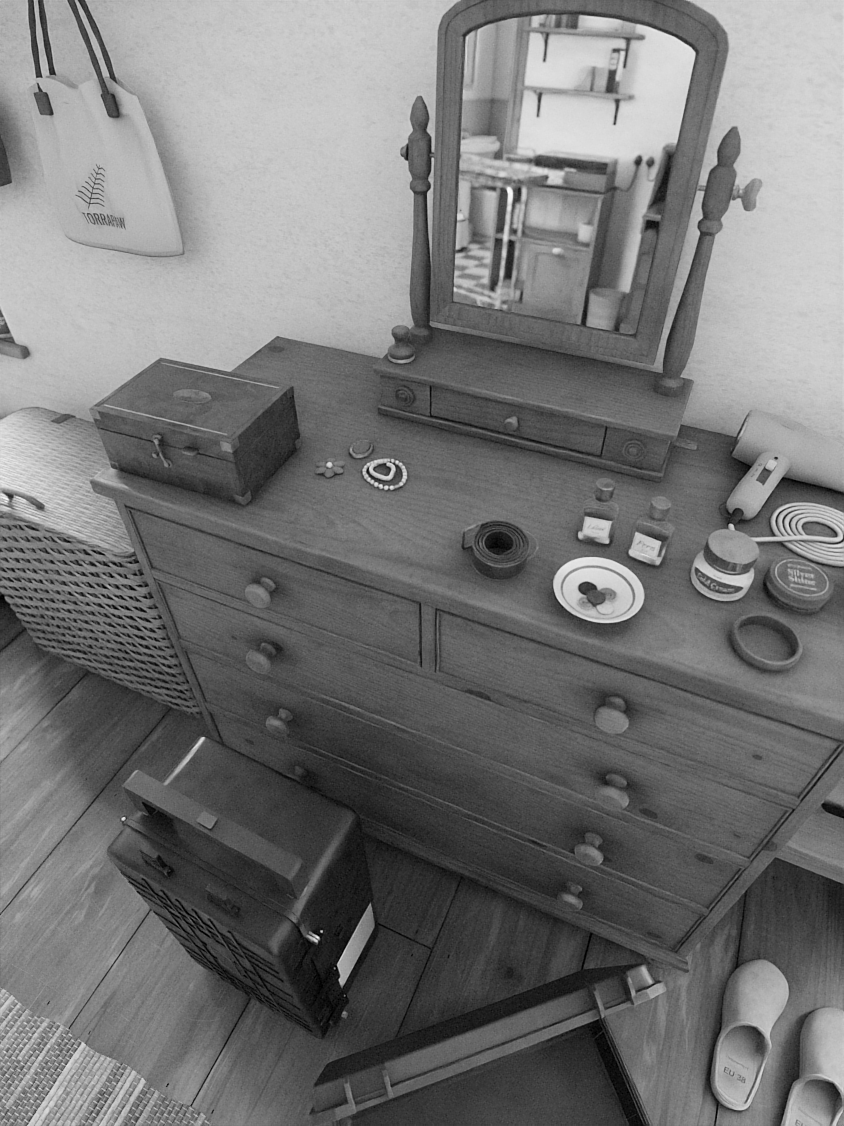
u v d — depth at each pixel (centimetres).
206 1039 123.5
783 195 84.3
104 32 106.5
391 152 101.1
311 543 87.8
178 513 93.7
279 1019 126.0
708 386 104.4
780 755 77.9
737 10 74.5
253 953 90.0
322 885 92.1
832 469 91.7
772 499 94.0
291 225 115.9
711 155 84.8
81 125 111.4
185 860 92.3
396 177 103.2
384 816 136.9
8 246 147.3
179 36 102.2
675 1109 115.6
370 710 110.8
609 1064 118.0
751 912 139.2
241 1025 125.2
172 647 152.5
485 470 98.8
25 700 177.3
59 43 110.8
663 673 74.7
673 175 80.0
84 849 149.0
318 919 95.2
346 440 104.4
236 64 101.6
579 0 73.5
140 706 176.2
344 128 101.5
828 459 91.6
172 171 118.4
